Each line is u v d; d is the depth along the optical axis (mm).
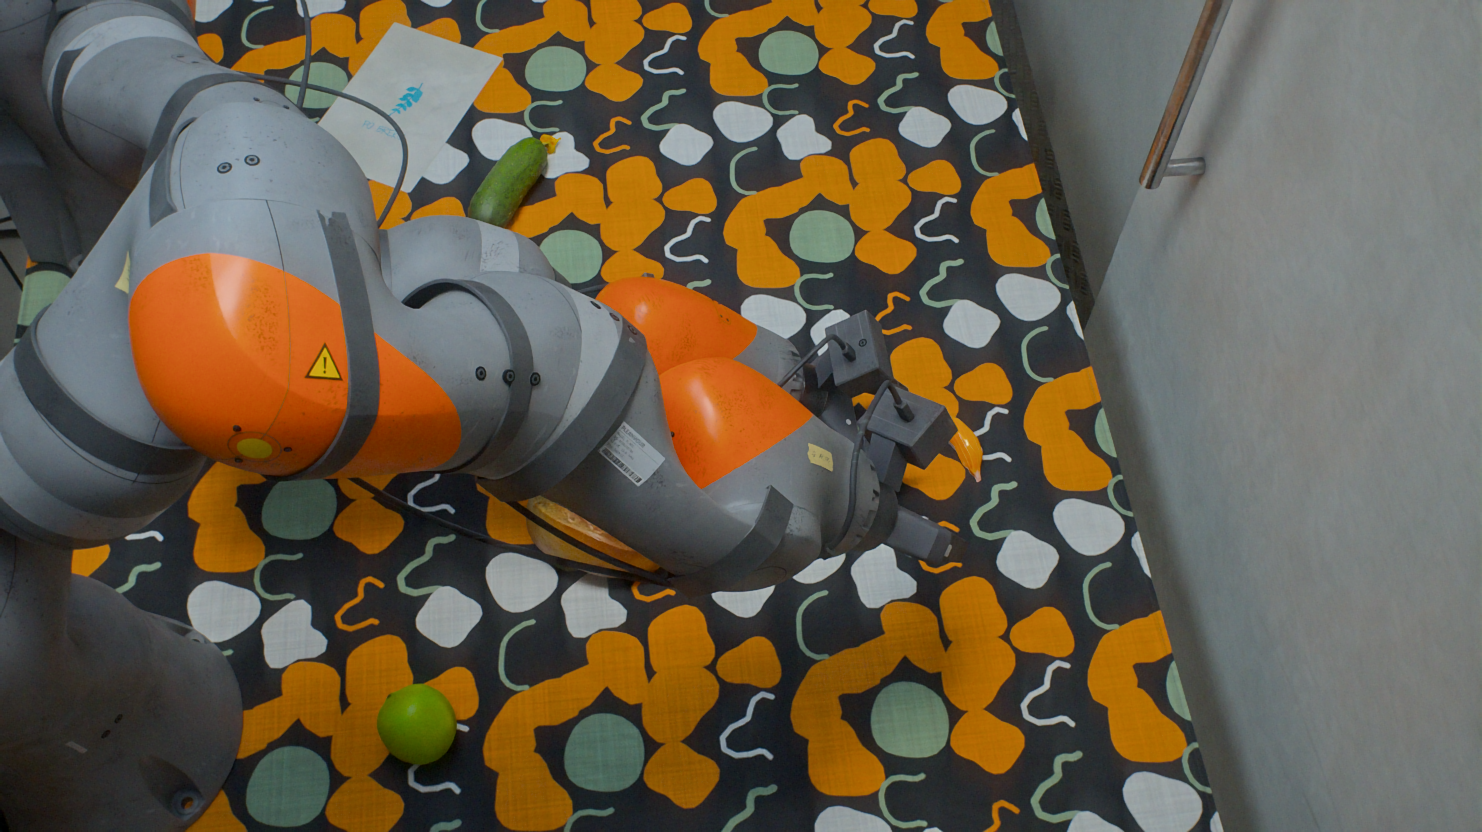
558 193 1741
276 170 821
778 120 1808
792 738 1407
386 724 1343
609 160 1769
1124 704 1433
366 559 1492
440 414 861
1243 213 1435
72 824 1280
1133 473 1811
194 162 823
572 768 1387
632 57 1856
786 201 1743
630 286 1324
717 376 1076
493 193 1677
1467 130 1048
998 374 1626
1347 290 1240
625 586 1484
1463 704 1110
